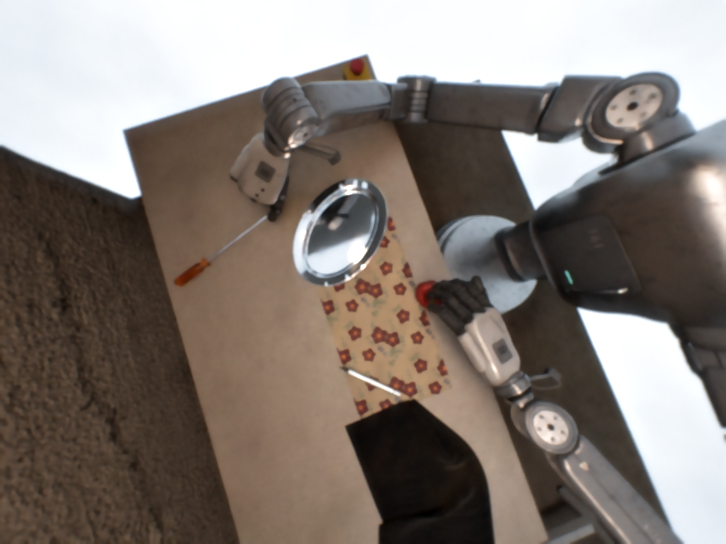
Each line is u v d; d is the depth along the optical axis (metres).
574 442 0.378
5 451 0.522
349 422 0.669
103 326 0.804
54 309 0.688
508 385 0.438
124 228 1.022
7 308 0.601
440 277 0.702
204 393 0.671
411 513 0.651
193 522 0.862
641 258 0.442
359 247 0.703
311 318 0.689
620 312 0.536
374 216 0.710
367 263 0.685
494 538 0.648
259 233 0.706
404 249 0.707
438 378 0.678
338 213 0.710
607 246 0.489
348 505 0.652
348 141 0.730
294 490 0.654
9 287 0.618
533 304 1.478
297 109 0.393
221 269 0.697
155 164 0.719
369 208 0.712
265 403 0.670
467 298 0.489
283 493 0.653
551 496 1.395
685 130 0.401
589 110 0.465
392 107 0.596
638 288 0.463
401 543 0.645
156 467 0.805
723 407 0.404
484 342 0.451
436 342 0.686
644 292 0.458
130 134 0.725
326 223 0.707
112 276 0.896
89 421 0.677
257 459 0.659
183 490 0.868
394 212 0.715
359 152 0.728
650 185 0.401
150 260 1.094
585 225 0.517
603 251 0.500
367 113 0.533
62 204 0.818
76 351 0.707
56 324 0.682
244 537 0.644
